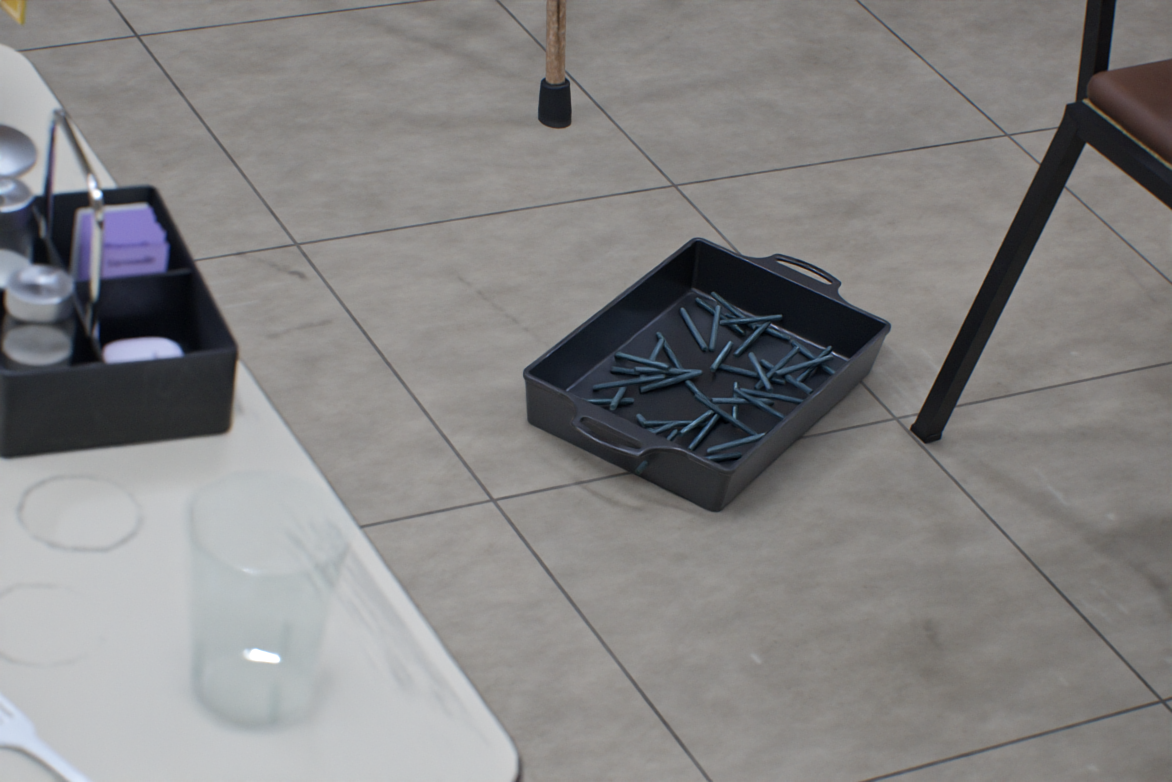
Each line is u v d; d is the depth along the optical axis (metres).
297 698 1.515
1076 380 3.262
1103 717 2.808
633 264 3.318
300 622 1.563
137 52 3.535
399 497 2.922
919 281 3.377
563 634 2.792
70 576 1.565
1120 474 3.131
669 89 3.645
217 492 1.640
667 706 2.732
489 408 3.062
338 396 3.040
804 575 2.916
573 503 2.955
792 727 2.733
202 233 3.244
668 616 2.836
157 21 3.601
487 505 2.932
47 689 1.492
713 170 3.506
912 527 3.004
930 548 2.980
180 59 3.536
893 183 3.543
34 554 1.575
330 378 3.063
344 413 3.019
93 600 1.552
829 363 3.211
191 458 1.661
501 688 2.718
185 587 1.571
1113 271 3.457
